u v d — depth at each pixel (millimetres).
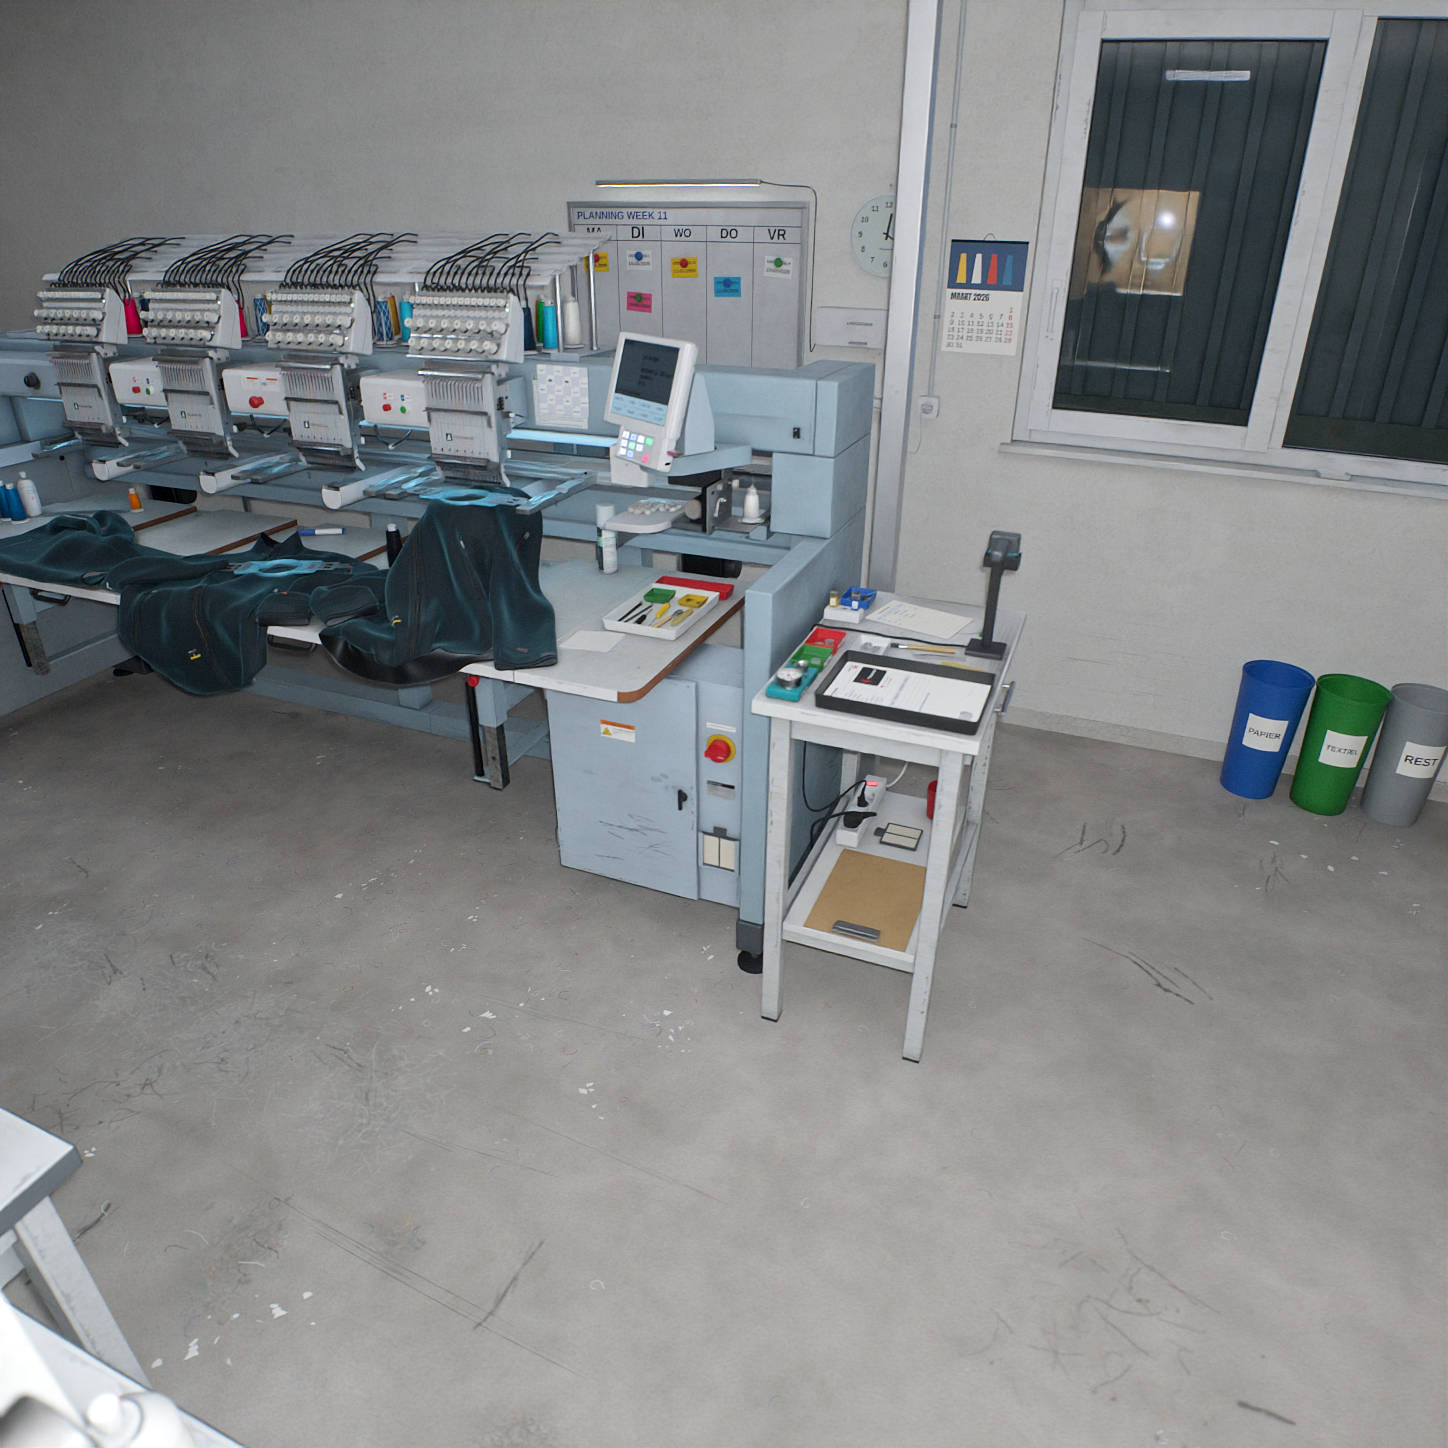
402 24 3380
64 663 3478
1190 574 3205
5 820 3022
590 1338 1643
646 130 3239
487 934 2582
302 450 2553
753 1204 1880
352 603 2297
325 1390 1552
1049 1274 1749
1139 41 2690
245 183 3901
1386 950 2533
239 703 3764
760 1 2942
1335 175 2643
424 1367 1592
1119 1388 1566
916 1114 2074
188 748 3447
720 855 2364
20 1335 421
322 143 3697
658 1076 2163
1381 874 2832
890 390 2307
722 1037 2269
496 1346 1627
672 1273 1752
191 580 2579
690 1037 2268
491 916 2648
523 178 3467
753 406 2233
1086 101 2771
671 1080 2154
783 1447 1491
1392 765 2992
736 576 2717
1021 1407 1542
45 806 3098
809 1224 1842
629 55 3152
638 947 2544
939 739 1796
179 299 2556
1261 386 2920
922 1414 1535
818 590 2294
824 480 2246
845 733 1909
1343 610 3071
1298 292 2778
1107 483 3182
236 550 2885
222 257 2719
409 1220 1837
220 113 3804
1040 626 3474
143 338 2914
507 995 2382
